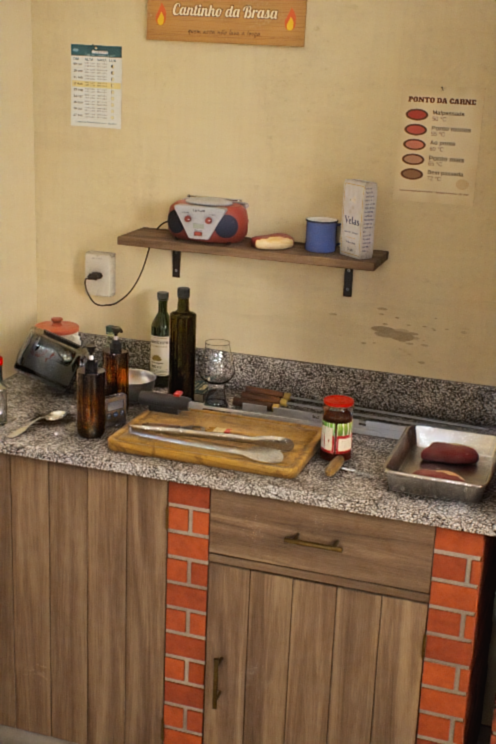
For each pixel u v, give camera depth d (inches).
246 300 118.43
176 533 101.25
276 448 100.83
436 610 95.01
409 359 114.48
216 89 113.31
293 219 114.40
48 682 110.45
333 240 109.77
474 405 112.72
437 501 93.74
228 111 113.52
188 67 113.62
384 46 106.96
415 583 94.99
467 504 93.40
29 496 105.23
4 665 111.64
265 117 112.47
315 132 111.27
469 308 111.11
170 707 106.49
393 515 92.58
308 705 101.63
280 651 101.05
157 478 98.83
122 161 118.66
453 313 111.75
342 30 107.80
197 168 116.21
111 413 107.17
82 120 118.74
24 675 111.17
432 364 113.85
